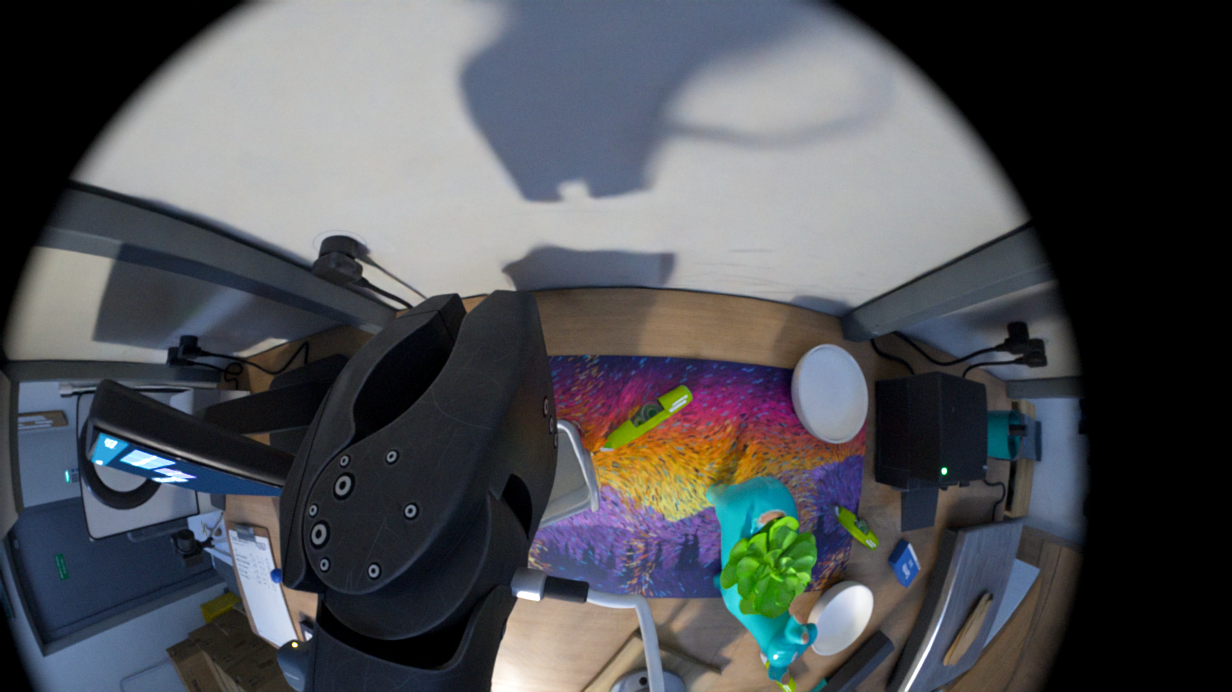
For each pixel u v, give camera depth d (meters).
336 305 0.273
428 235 0.218
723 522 0.264
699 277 0.276
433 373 0.125
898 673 0.248
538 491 0.130
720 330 0.304
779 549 0.217
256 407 0.299
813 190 0.105
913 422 0.194
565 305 0.337
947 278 0.085
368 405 0.098
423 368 0.119
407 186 0.151
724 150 0.104
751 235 0.181
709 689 0.349
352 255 0.206
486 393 0.082
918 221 0.070
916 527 0.220
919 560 0.254
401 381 0.112
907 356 0.236
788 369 0.289
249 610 0.567
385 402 0.106
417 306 0.119
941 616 0.192
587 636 0.376
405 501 0.073
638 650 0.351
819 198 0.110
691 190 0.148
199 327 0.268
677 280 0.292
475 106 0.091
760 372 0.298
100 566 0.809
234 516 0.527
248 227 0.136
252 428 0.294
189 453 0.137
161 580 1.405
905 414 0.207
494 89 0.081
